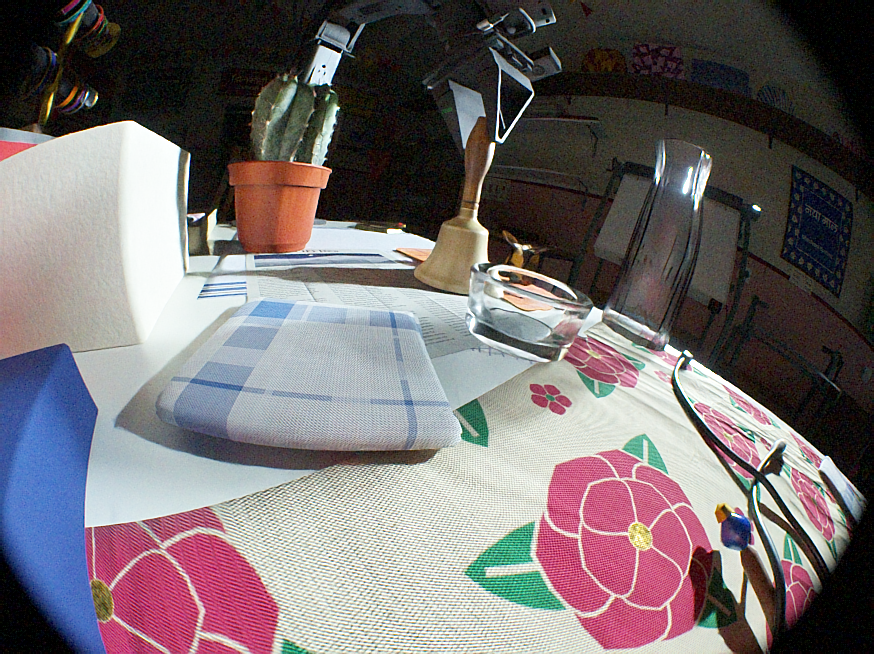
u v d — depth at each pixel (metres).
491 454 0.076
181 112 1.799
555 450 0.080
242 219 0.220
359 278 0.216
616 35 0.898
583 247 1.286
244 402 0.065
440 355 0.129
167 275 0.118
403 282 0.227
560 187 1.803
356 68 2.556
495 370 0.126
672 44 0.628
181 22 0.713
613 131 1.334
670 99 0.855
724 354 0.925
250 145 0.202
